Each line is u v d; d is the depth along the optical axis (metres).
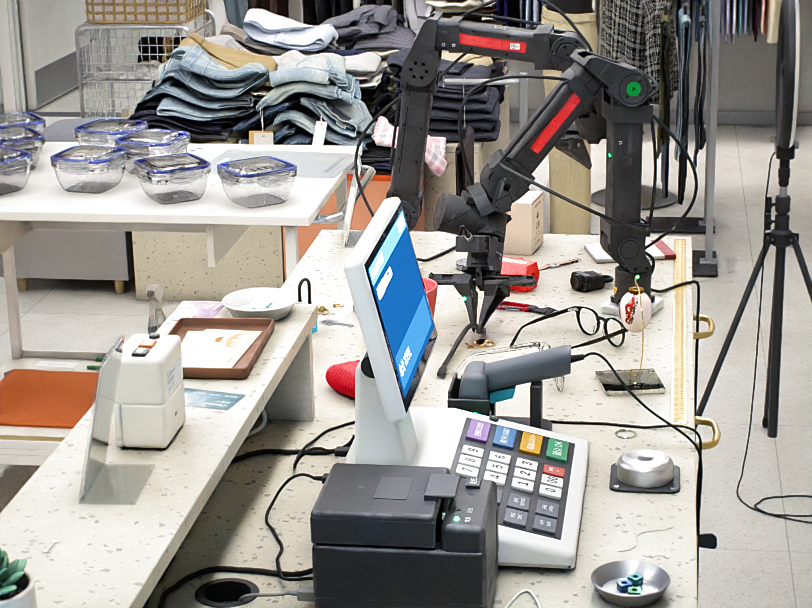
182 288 6.130
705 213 6.886
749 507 4.452
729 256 6.533
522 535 2.119
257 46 6.974
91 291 6.277
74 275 6.206
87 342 5.755
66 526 1.853
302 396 2.577
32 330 5.881
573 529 2.161
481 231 2.922
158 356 2.015
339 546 1.961
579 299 3.108
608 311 3.023
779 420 5.004
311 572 2.099
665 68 6.136
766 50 8.528
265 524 2.257
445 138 6.262
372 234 2.165
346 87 6.076
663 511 2.271
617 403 2.632
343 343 2.911
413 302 2.276
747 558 4.188
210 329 2.436
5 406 4.515
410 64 3.092
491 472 2.257
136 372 2.012
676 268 3.268
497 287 2.887
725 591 4.033
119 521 1.863
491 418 2.426
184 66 6.032
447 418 2.407
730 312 5.919
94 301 6.167
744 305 4.499
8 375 4.731
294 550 2.184
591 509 2.281
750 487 4.573
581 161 3.225
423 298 2.340
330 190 4.218
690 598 2.045
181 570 2.138
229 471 2.420
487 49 3.083
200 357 2.328
